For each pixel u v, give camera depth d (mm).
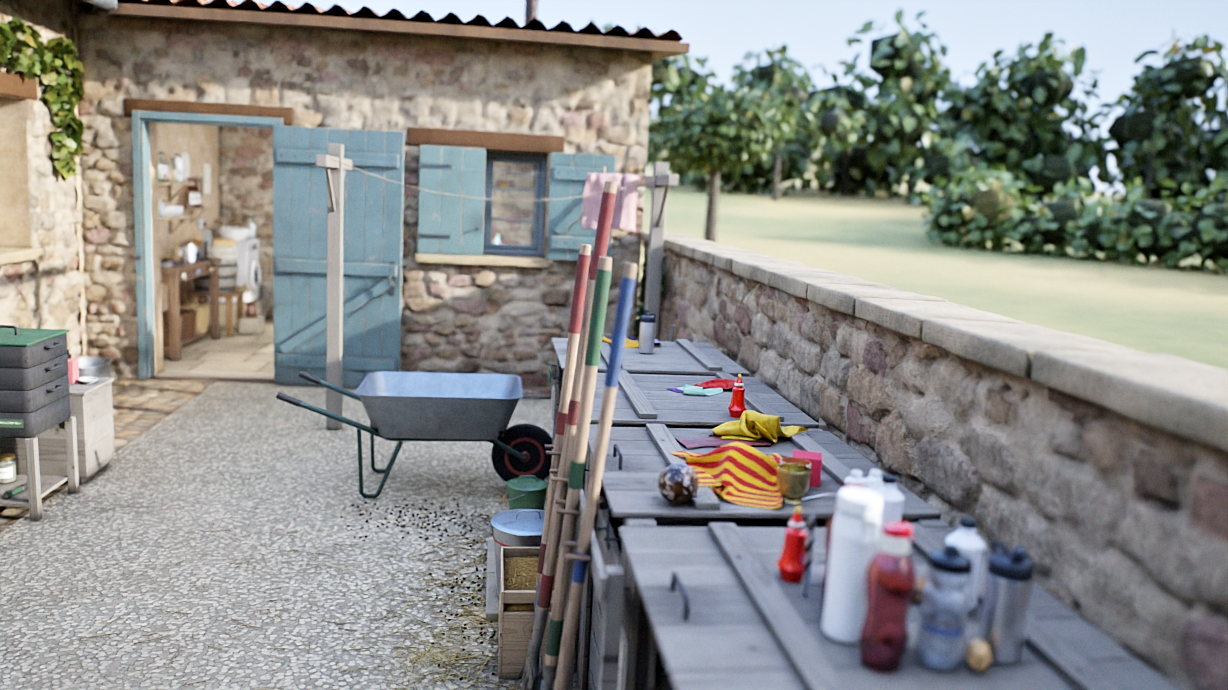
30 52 6054
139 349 7137
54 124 6460
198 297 9600
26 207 6174
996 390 2198
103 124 6852
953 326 2343
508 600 3034
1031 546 2005
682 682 1386
